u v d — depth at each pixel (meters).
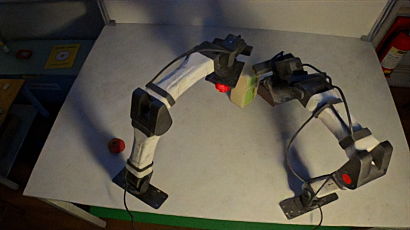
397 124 1.145
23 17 1.992
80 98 1.241
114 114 1.188
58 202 1.144
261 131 1.133
